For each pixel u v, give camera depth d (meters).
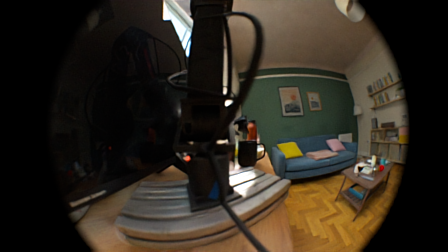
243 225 0.051
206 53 0.096
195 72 0.102
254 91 2.214
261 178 0.155
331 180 0.775
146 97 0.131
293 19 0.572
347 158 0.652
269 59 1.843
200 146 0.104
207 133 0.121
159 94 0.172
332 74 1.327
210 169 0.093
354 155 0.562
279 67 1.979
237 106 0.059
